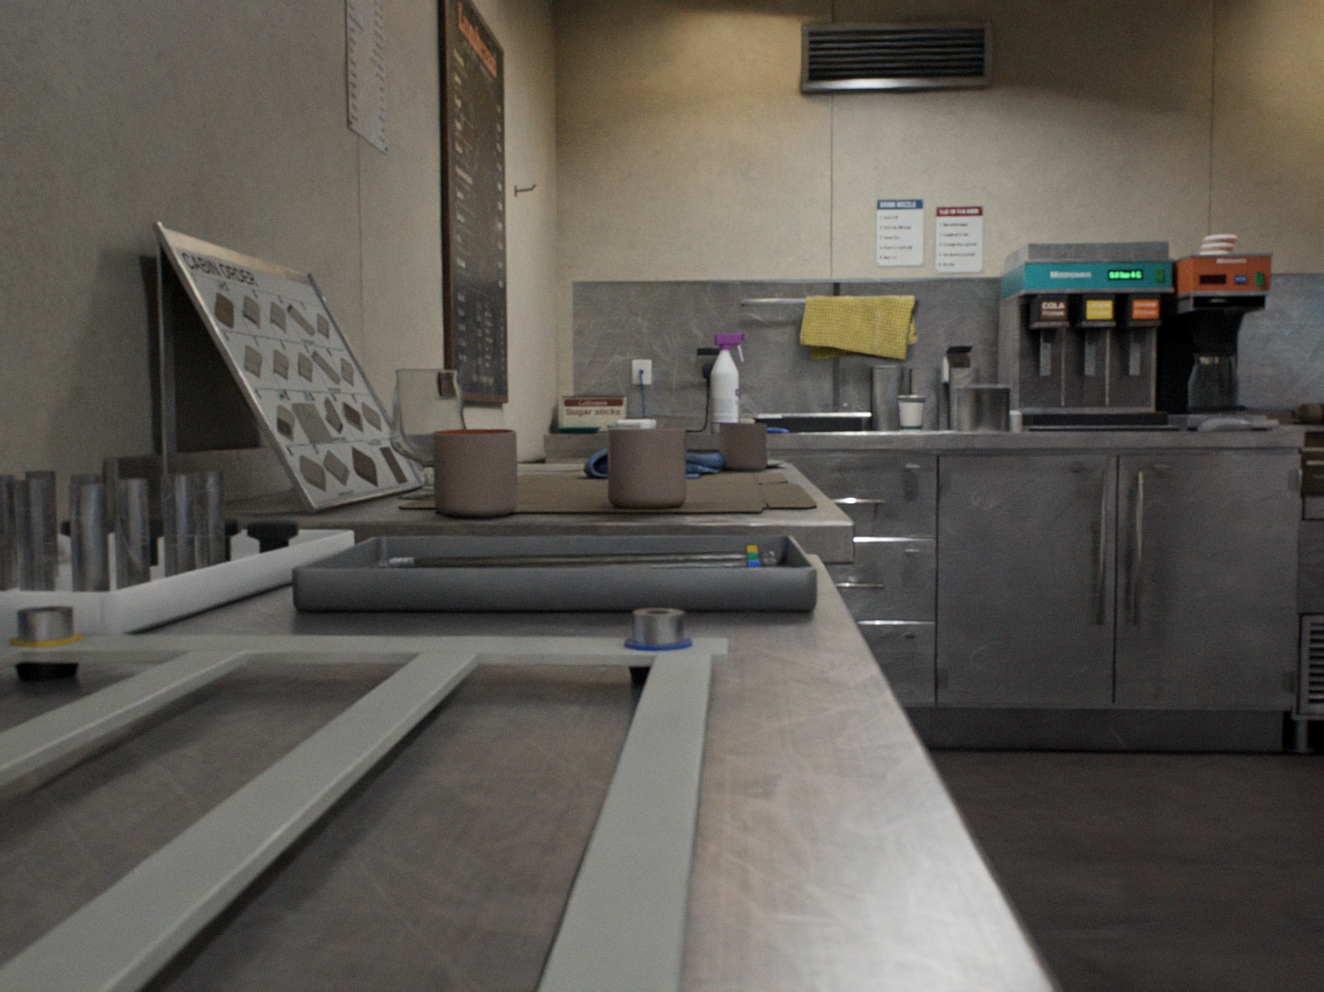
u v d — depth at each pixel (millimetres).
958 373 3938
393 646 462
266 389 1314
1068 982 2138
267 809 270
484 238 2915
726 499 1415
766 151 4124
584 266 4186
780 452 3567
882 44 4077
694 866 271
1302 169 4027
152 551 792
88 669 488
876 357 4147
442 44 2541
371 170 2076
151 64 1298
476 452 1187
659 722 345
